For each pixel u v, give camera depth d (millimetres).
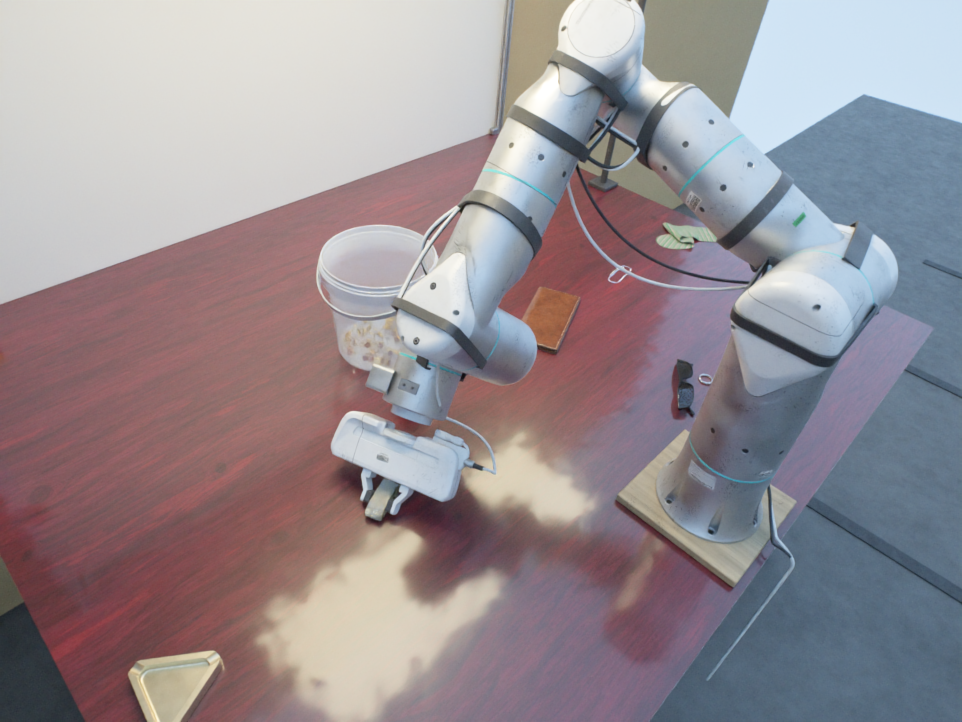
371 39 1522
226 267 1372
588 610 846
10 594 1663
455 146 1911
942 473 2257
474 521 937
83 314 1227
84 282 1301
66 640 774
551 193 767
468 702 751
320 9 1392
